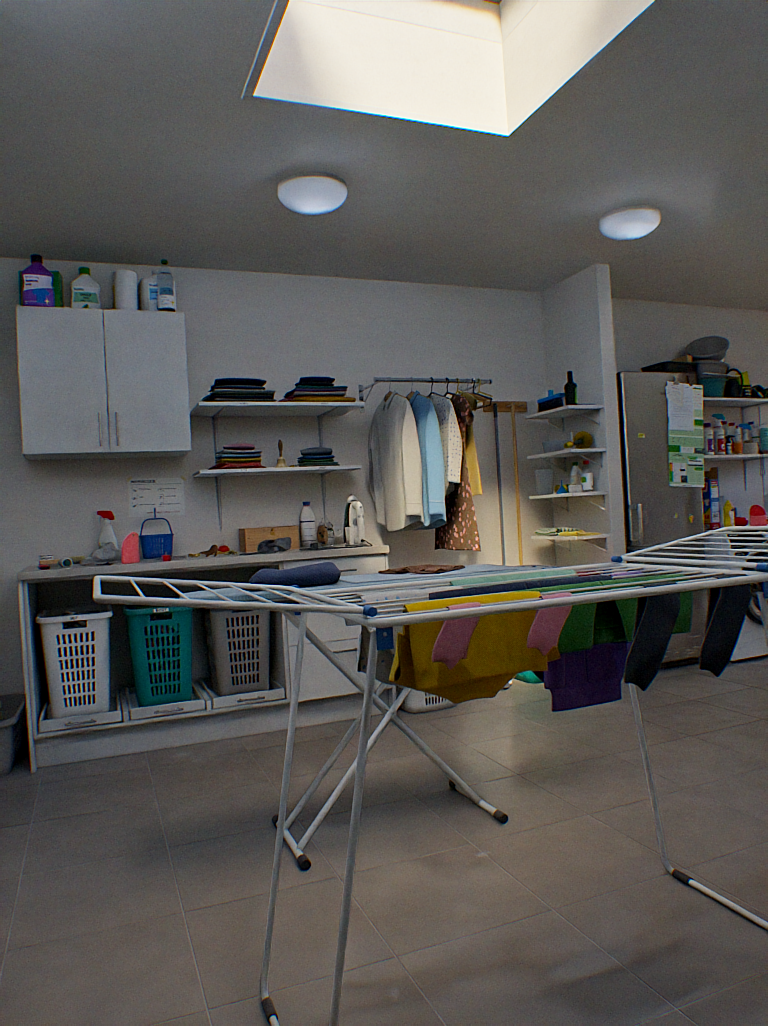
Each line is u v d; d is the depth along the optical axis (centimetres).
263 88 245.9
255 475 424.2
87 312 360.8
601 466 448.4
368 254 407.8
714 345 534.2
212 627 368.8
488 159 302.1
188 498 410.0
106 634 348.1
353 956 177.2
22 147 268.5
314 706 381.4
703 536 214.6
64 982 170.9
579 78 243.6
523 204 350.0
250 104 251.2
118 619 393.0
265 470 395.9
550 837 236.3
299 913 198.5
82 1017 157.9
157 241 370.0
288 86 249.1
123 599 108.4
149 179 302.1
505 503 485.3
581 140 289.3
